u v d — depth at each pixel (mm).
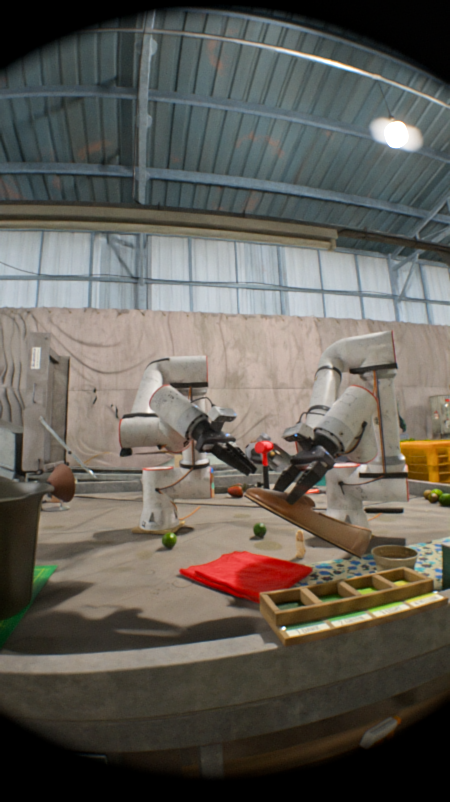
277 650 386
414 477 2409
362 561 821
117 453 4417
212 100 3331
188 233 1121
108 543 1071
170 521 1200
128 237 5047
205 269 5243
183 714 354
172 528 1194
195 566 849
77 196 4467
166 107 3428
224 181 4320
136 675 351
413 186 4592
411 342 5573
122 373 4598
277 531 1154
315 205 4927
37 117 3323
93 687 340
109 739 331
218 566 826
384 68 3005
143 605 647
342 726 979
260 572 787
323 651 397
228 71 3099
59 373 3793
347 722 996
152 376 1144
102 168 4008
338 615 430
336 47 2834
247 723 365
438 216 5053
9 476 2775
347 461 3602
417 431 5351
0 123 3304
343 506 1049
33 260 4728
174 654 380
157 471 1219
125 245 5020
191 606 641
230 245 5368
